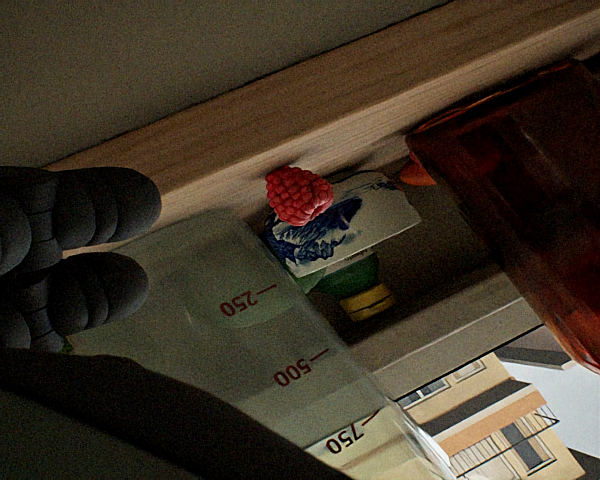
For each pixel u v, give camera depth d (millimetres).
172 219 275
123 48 229
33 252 120
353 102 227
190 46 232
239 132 220
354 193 379
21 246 113
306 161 286
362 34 241
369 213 378
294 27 238
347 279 545
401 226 384
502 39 237
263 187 306
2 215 110
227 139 219
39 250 121
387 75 230
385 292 559
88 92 225
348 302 556
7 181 117
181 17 233
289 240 387
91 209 125
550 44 275
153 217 135
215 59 233
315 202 262
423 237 647
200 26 234
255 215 424
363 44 230
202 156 217
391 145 382
